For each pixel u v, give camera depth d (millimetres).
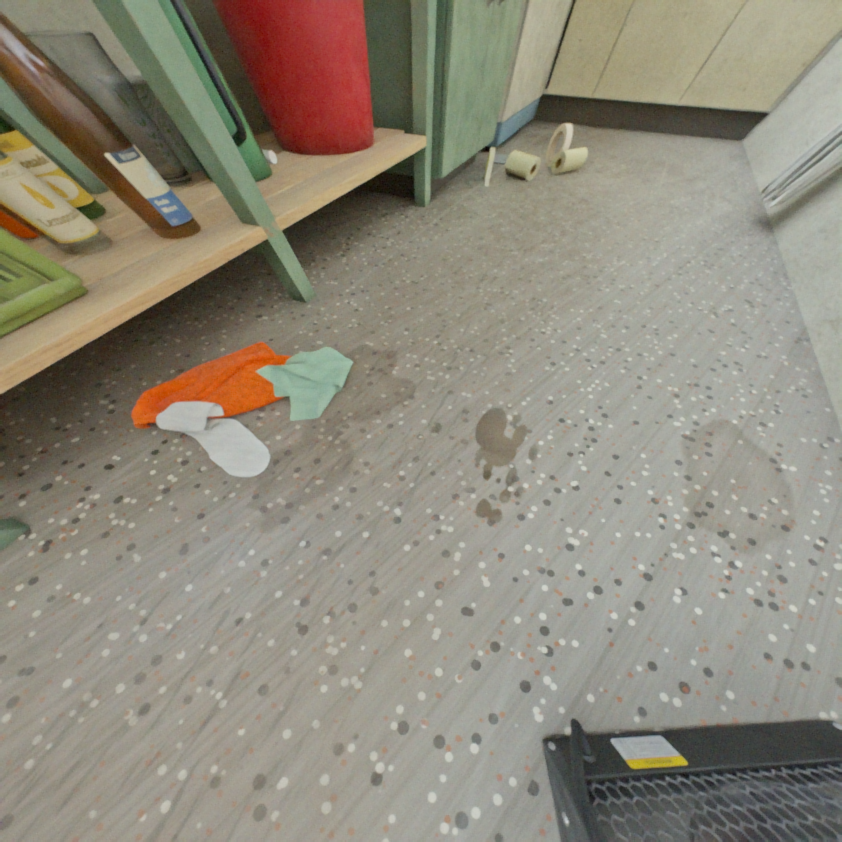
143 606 258
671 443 355
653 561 282
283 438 354
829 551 288
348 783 202
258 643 244
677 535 295
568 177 855
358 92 450
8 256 225
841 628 253
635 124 1137
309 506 308
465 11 469
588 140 1067
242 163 304
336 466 334
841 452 351
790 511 310
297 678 232
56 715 219
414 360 430
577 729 192
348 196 763
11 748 209
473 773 205
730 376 418
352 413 376
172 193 306
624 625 253
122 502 309
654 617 257
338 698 225
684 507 312
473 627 251
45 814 193
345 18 375
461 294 524
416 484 323
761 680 234
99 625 250
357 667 236
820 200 590
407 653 241
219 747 210
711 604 262
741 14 832
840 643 248
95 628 248
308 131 471
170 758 207
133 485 319
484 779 203
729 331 474
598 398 394
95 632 247
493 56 621
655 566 279
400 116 594
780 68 893
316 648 242
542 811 195
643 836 151
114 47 383
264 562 278
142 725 216
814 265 526
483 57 586
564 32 990
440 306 504
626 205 748
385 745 212
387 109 590
